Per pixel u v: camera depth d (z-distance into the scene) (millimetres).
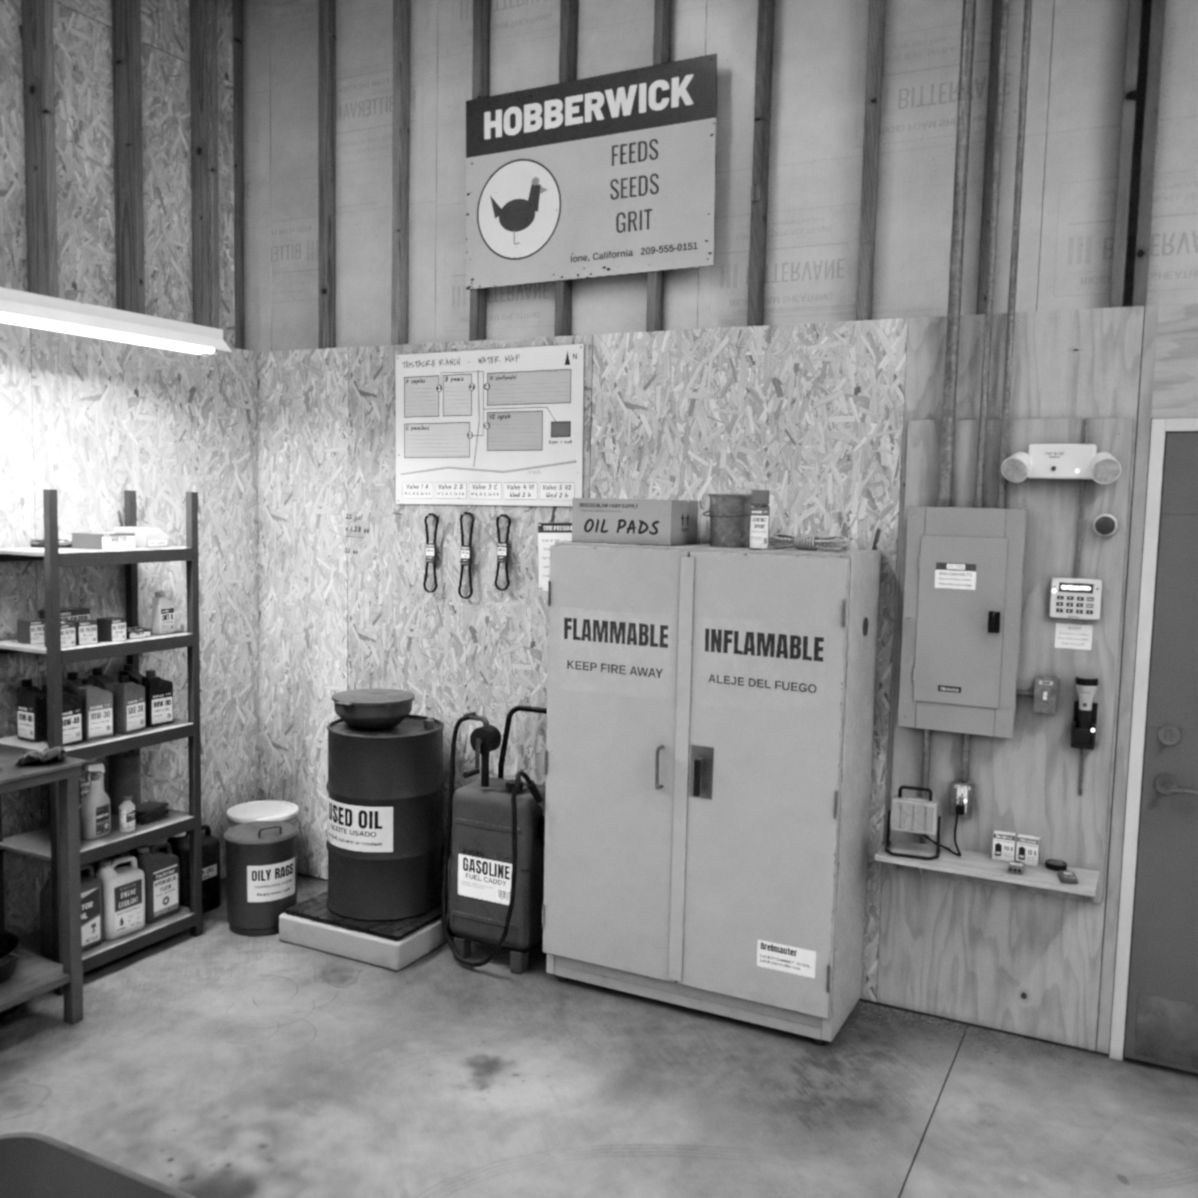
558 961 4179
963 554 3699
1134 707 3604
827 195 4028
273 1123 3218
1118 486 3565
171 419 4770
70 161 4426
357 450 4965
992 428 3726
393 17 4730
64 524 4341
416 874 4461
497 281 4585
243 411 5133
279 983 4134
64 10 4363
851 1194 2948
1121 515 3567
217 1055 3598
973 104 3782
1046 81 3675
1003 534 3642
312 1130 3187
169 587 4816
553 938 4134
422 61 4771
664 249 4242
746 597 3697
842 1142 3187
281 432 5158
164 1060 3559
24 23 4200
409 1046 3685
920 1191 2967
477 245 4616
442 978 4209
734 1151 3131
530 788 4152
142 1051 3613
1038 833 3750
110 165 4590
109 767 4499
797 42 4038
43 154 4203
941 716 3773
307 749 5222
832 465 3999
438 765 4536
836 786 3603
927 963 3970
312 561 5128
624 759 3947
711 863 3822
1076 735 3616
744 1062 3629
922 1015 3992
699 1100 3393
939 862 3690
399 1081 3464
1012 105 3727
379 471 4918
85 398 4390
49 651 3884
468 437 4683
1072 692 3670
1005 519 3636
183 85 4894
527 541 4599
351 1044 3689
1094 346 3585
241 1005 3951
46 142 4191
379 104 4887
